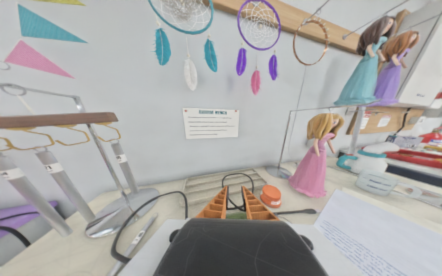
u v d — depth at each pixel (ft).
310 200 0.902
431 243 0.588
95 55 0.703
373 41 0.935
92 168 0.919
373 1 1.187
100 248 0.570
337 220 0.720
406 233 0.639
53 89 0.699
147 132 0.953
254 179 1.158
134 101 0.849
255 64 1.034
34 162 0.793
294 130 1.509
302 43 1.105
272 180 1.197
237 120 1.172
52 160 0.455
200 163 1.228
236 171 1.348
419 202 0.879
